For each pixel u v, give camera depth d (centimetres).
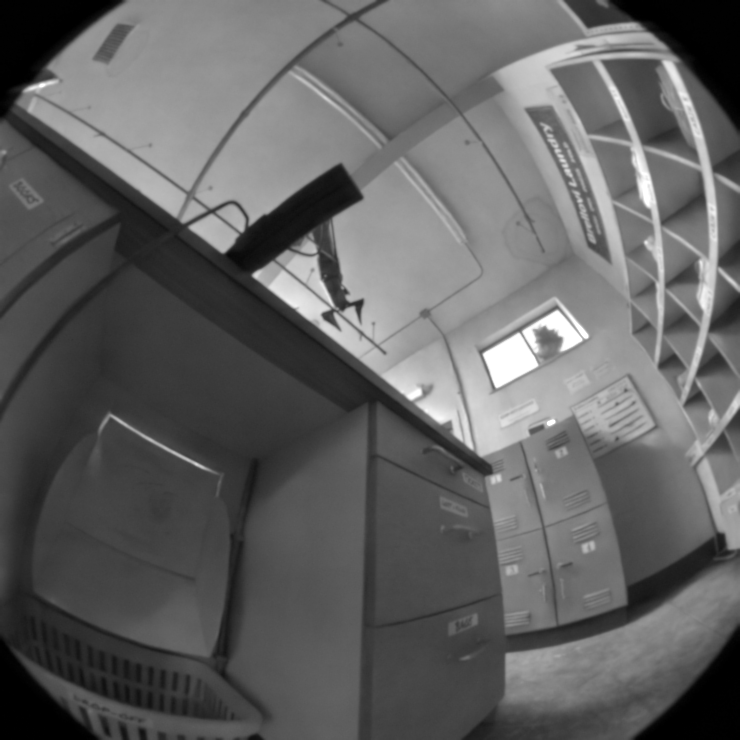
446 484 60.6
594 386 167.1
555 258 245.0
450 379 292.2
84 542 30.2
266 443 71.4
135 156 129.0
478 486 75.9
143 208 25.3
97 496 39.9
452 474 65.6
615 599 61.3
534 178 184.7
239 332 43.2
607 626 55.9
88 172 17.5
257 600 44.5
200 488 64.5
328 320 95.3
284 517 54.9
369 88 139.9
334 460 53.5
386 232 245.7
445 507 55.2
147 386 55.1
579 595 77.8
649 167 35.3
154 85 93.9
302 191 29.6
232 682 31.2
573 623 71.5
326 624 31.1
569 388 184.2
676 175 30.4
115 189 21.5
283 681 26.5
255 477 77.0
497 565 62.1
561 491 119.6
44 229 12.8
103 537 36.1
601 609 63.6
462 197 212.7
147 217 26.5
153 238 29.2
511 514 134.6
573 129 60.8
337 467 51.6
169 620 30.8
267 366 49.0
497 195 205.8
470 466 78.0
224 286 36.5
